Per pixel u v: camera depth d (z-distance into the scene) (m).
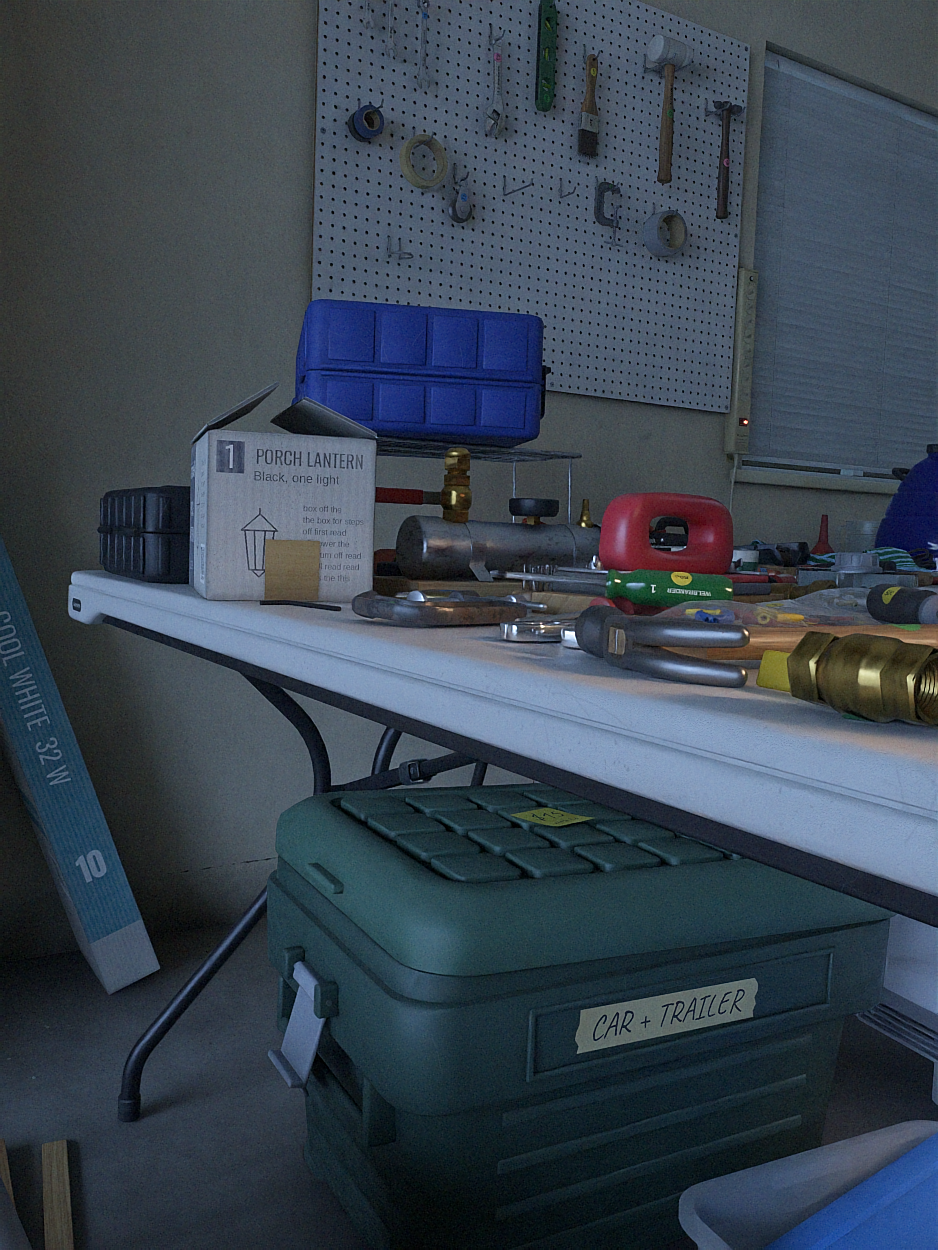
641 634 0.510
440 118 2.220
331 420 0.976
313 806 1.289
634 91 2.484
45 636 1.916
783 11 2.748
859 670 0.392
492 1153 1.049
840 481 2.989
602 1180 1.122
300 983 1.162
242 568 0.930
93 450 1.932
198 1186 1.295
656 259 2.563
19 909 1.933
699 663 0.488
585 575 0.909
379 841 1.151
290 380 2.121
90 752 1.976
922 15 3.038
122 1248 1.179
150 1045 1.424
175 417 2.006
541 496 2.473
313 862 1.201
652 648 0.516
